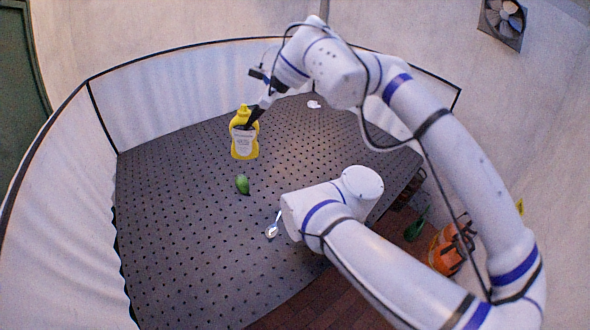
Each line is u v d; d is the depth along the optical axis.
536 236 0.303
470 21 0.736
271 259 0.648
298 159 1.086
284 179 0.962
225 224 0.743
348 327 1.025
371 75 0.287
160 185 0.857
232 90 1.382
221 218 0.763
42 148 0.237
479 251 0.877
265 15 1.748
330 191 0.565
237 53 1.214
